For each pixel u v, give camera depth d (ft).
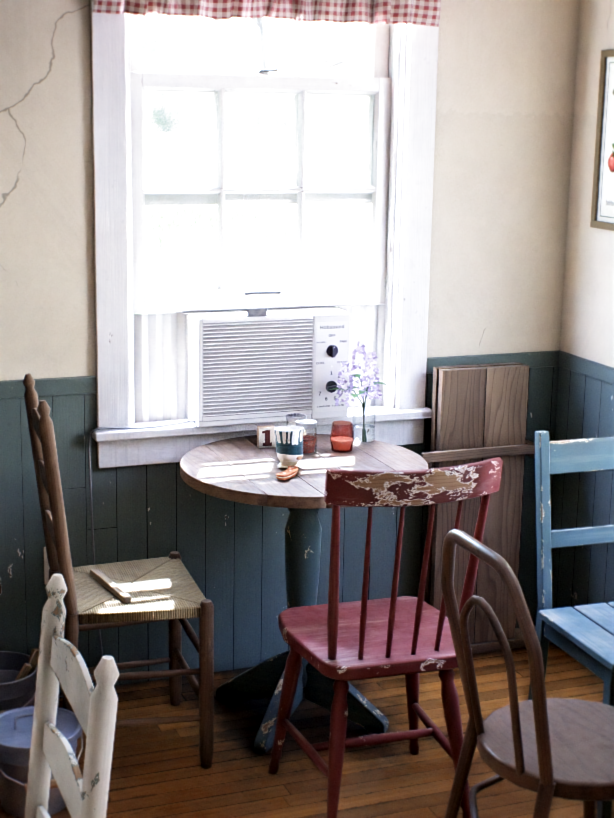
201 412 13.013
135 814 11.116
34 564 12.993
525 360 14.429
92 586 12.017
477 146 13.737
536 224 14.162
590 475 14.179
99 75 12.194
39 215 12.327
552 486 14.898
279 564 13.921
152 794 11.441
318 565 12.584
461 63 13.487
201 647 11.654
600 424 13.946
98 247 12.513
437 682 13.760
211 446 12.933
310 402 13.430
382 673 10.494
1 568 12.886
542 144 13.993
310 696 12.815
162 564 12.641
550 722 9.546
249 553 13.775
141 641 13.553
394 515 14.280
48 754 6.913
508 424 14.085
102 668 5.902
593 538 11.815
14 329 12.461
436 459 13.678
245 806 11.274
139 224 12.838
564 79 13.928
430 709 13.143
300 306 13.593
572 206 14.180
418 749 12.217
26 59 12.005
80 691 6.330
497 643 14.564
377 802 11.376
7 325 12.430
